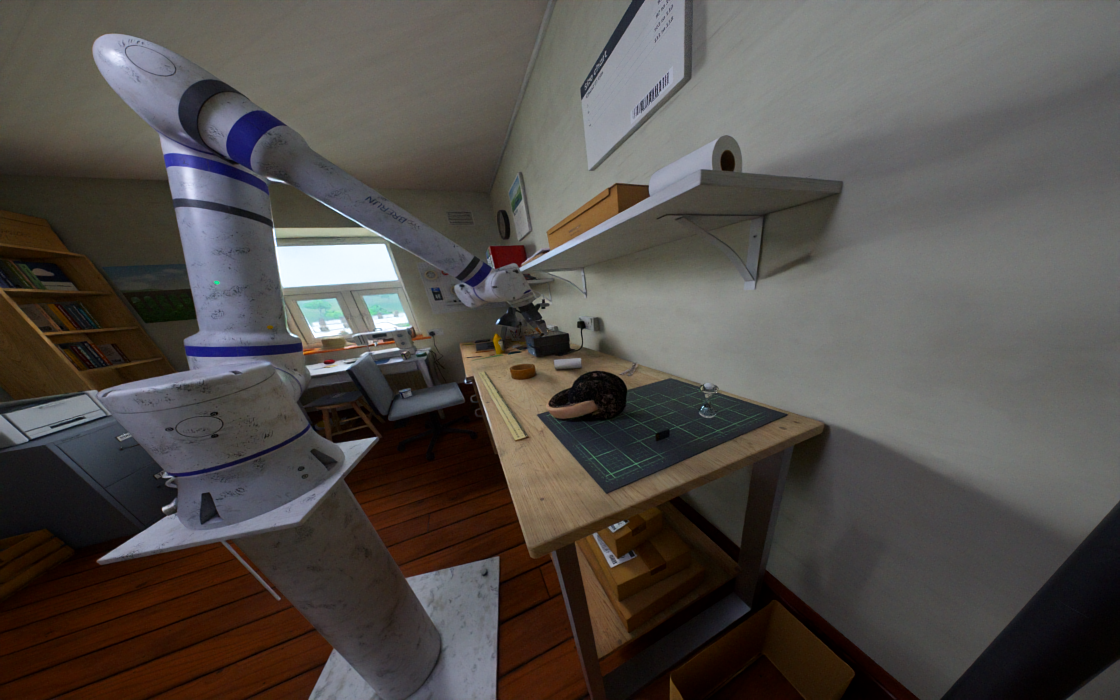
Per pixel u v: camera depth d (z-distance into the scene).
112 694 0.696
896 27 0.322
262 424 0.391
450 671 0.669
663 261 0.759
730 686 0.606
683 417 0.556
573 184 1.074
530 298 0.865
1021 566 0.350
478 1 0.856
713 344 0.686
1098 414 0.279
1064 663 0.142
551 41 0.941
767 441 0.452
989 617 0.388
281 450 0.411
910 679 0.500
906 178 0.346
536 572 0.898
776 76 0.432
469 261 0.601
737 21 0.457
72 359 1.508
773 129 0.454
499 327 2.749
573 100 0.922
